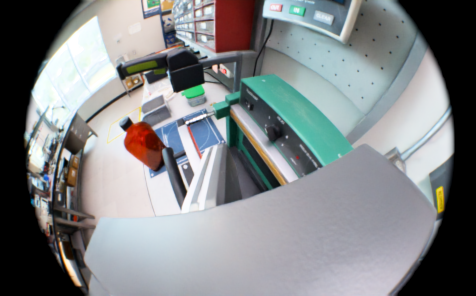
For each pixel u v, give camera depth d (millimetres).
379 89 125
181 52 179
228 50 371
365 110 182
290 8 126
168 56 173
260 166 288
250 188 337
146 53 1671
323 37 177
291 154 169
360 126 199
